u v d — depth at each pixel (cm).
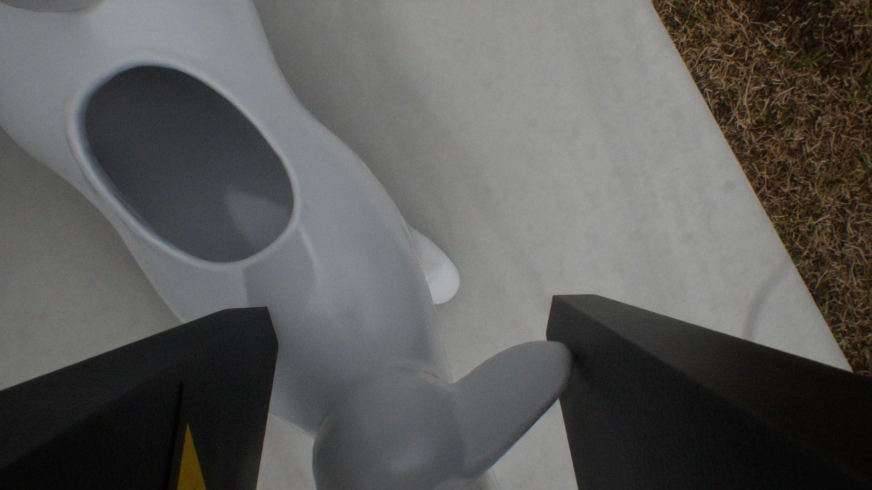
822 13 95.2
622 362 6.5
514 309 18.0
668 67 17.8
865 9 95.5
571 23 17.5
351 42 17.0
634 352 6.1
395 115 17.2
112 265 16.9
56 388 5.3
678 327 6.9
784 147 96.2
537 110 17.6
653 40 17.7
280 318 10.4
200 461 6.5
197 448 6.5
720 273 18.4
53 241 16.7
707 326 18.5
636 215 18.1
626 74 17.7
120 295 17.0
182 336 7.5
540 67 17.5
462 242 17.7
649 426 5.8
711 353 5.6
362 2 16.9
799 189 96.8
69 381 5.5
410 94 17.2
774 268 18.6
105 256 16.8
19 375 16.9
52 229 16.7
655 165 18.0
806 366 5.1
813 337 18.9
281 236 10.1
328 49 16.9
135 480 5.1
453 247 17.7
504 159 17.6
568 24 17.4
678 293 18.4
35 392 5.2
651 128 17.9
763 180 96.4
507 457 18.3
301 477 17.8
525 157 17.6
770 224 18.6
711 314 18.5
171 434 5.9
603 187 17.9
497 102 17.4
